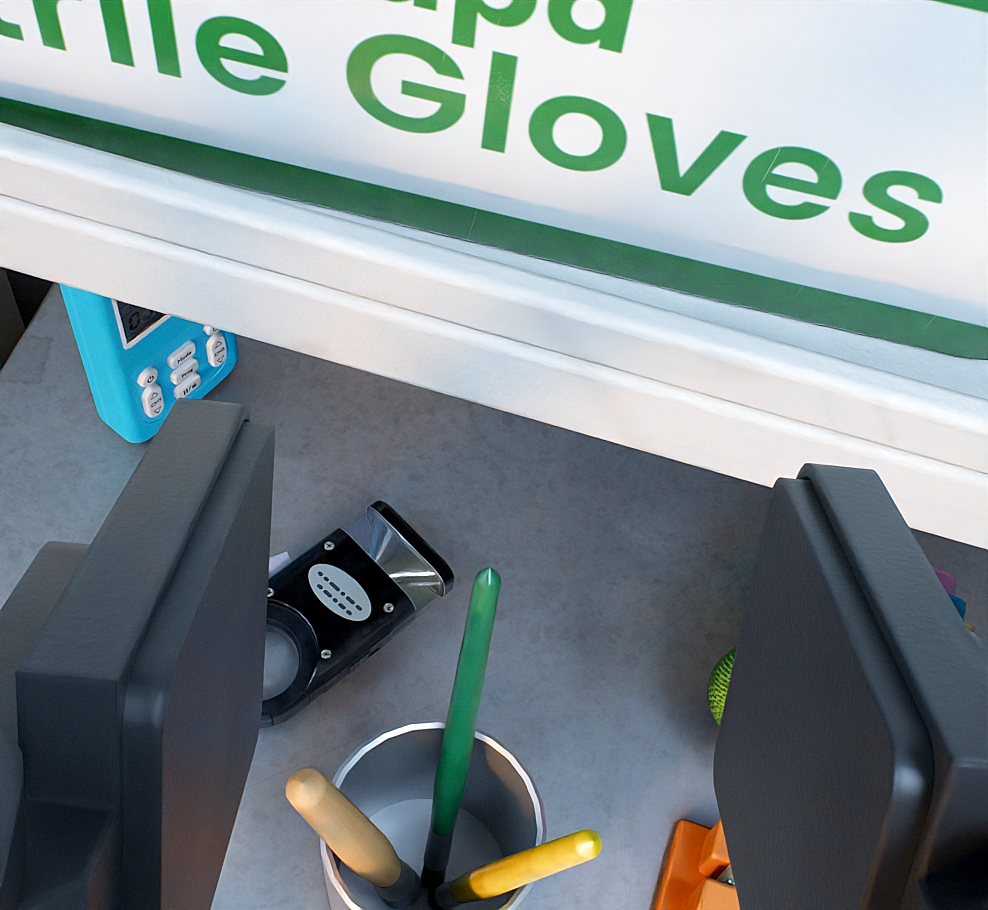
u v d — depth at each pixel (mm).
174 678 73
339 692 520
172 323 521
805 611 94
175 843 79
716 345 194
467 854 488
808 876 86
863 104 173
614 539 566
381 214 212
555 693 529
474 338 206
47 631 72
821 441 204
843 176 184
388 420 585
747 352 194
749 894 100
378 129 196
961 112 171
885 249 194
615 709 528
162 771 72
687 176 190
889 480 207
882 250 195
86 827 70
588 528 568
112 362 507
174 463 91
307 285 208
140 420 547
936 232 189
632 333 195
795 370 193
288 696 499
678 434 212
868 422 197
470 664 403
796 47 168
